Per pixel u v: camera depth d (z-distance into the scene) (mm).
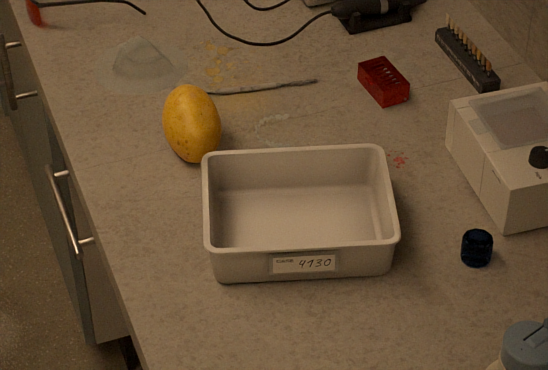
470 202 1311
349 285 1219
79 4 1623
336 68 1503
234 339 1166
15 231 2525
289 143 1392
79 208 1935
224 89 1459
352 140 1395
